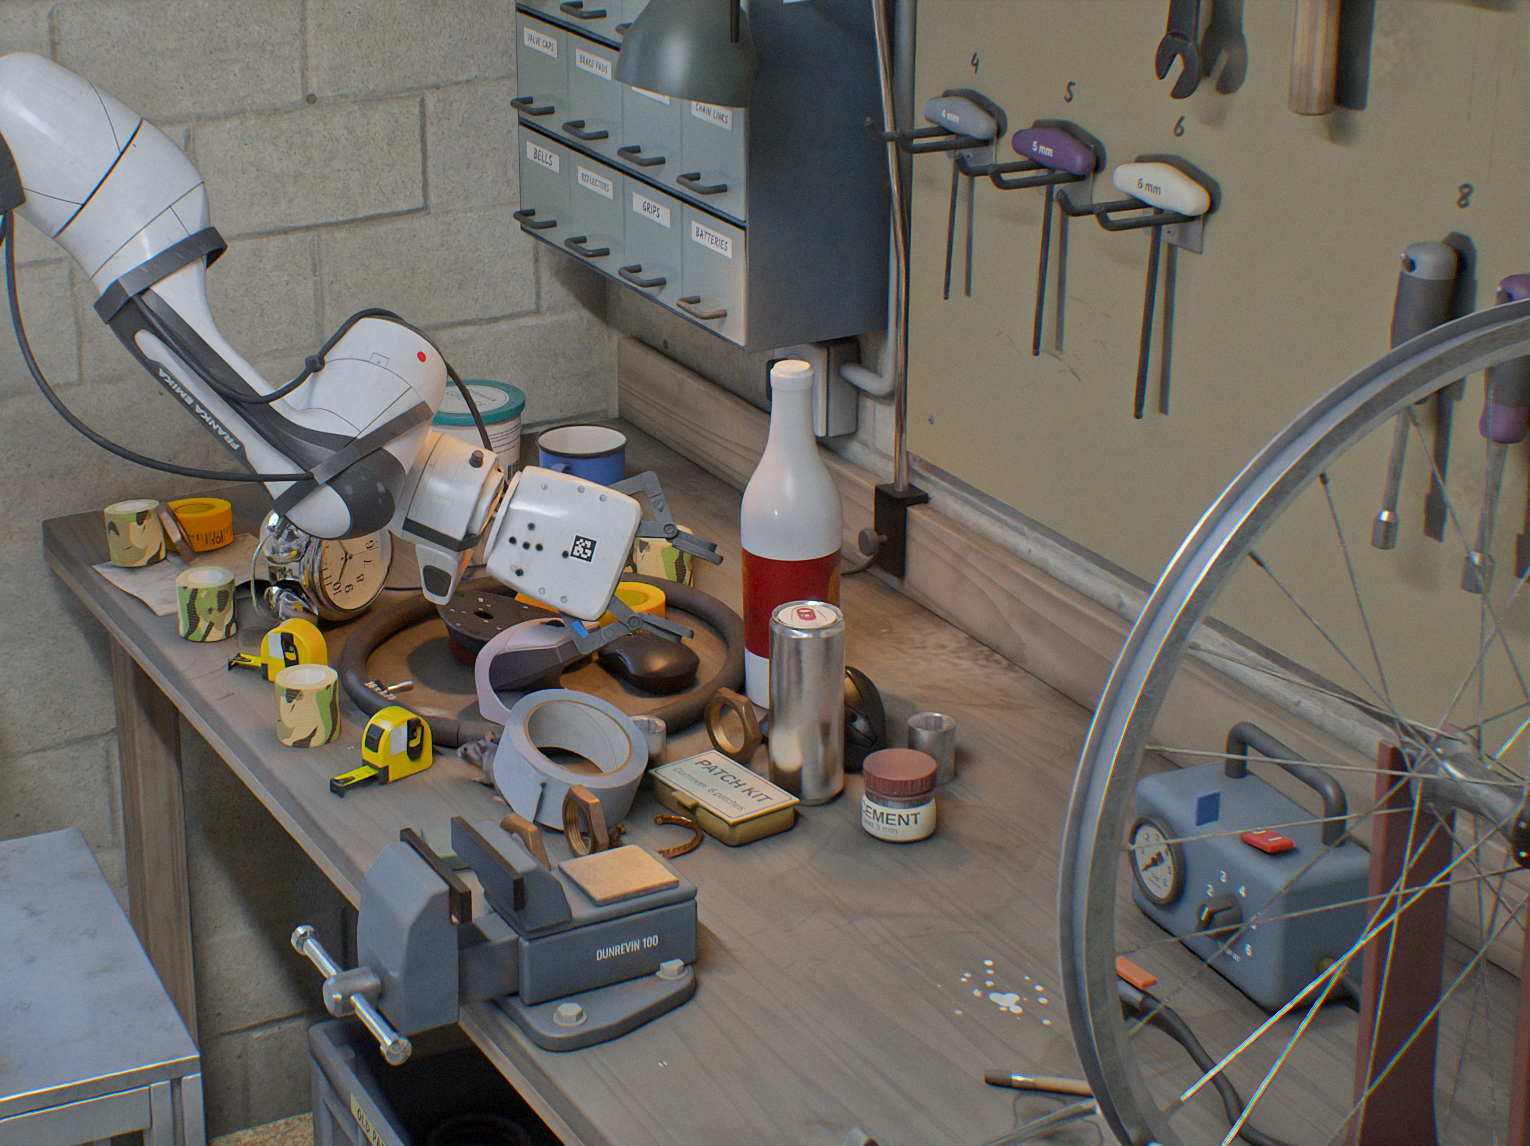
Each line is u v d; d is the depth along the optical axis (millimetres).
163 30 2855
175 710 2890
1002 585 2496
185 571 2602
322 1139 3006
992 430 2458
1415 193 1955
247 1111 3269
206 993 3201
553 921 1945
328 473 2131
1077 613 2402
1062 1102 1872
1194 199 2131
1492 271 1903
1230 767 2055
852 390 2700
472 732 2350
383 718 2314
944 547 2570
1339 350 2047
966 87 2409
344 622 2618
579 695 2281
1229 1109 1844
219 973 3200
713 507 2866
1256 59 2077
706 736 2382
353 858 2201
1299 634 2138
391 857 1946
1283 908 1929
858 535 2638
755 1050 1935
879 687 2464
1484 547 1494
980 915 2098
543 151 2866
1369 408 1396
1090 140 2267
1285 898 1926
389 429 2167
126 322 2136
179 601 2584
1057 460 2379
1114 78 2227
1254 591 2177
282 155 2947
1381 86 1967
